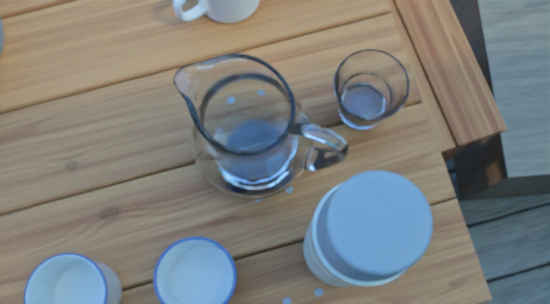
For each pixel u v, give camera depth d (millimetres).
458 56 1121
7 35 803
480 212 1511
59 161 766
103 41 800
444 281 731
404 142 768
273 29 802
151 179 761
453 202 752
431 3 1144
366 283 498
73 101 783
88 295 725
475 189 1392
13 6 812
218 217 750
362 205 439
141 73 791
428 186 756
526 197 1518
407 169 761
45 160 767
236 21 796
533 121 1218
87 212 752
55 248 743
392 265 430
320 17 805
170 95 784
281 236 744
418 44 1127
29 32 804
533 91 1231
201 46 798
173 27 804
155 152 768
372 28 801
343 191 441
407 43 1127
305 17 805
